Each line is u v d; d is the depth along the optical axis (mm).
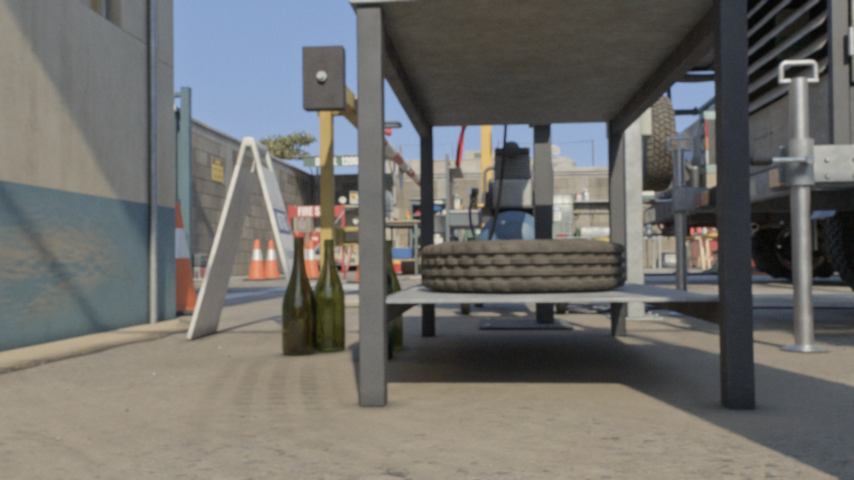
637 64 1635
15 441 1019
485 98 1958
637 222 2872
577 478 812
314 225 16433
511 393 1325
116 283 2670
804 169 1876
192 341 2261
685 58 1430
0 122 2060
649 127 2938
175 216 3173
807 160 1843
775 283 6573
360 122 1228
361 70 1230
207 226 11135
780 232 7165
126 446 979
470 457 901
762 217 6066
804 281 1879
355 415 1151
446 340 2202
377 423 1093
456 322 2827
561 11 1278
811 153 1881
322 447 957
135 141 2829
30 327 2177
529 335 2321
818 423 1073
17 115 2133
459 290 1412
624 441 973
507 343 2107
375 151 1224
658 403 1224
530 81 1777
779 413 1142
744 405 1171
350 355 1879
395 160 6025
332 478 821
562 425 1068
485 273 1369
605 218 17131
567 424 1074
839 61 1999
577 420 1100
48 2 2293
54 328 2294
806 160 1843
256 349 2033
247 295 5275
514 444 962
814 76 1905
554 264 1359
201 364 1750
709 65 7268
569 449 934
